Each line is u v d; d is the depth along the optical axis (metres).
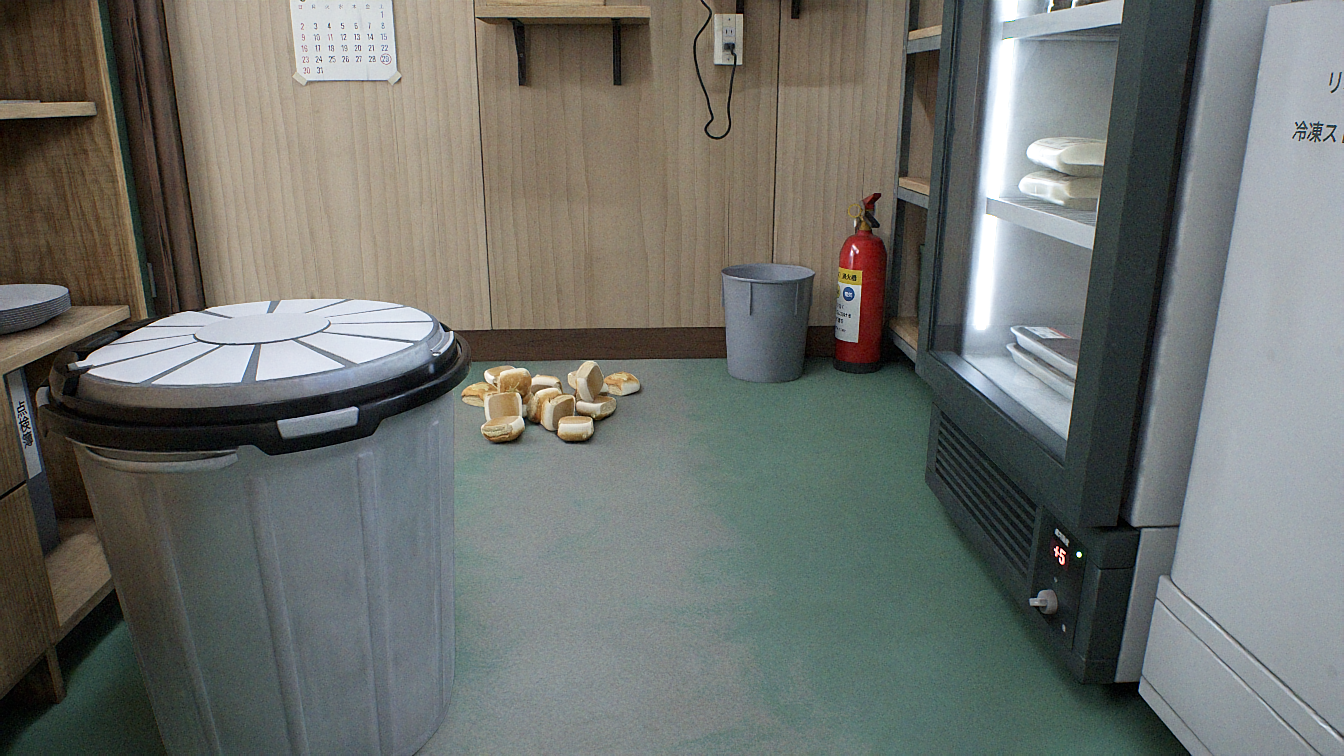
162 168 2.268
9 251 1.253
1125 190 0.897
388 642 0.925
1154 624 1.001
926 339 1.512
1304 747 0.770
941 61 1.416
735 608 1.300
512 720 1.064
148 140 2.235
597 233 2.426
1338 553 0.732
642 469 1.785
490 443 1.918
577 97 2.322
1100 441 0.975
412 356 0.887
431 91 2.299
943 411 1.534
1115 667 1.062
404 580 0.924
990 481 1.336
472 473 1.765
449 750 1.013
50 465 1.348
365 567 0.879
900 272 2.475
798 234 2.453
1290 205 0.783
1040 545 1.169
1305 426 0.769
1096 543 1.029
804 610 1.294
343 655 0.892
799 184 2.414
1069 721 1.058
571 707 1.087
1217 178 0.897
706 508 1.616
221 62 2.253
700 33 2.223
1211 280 0.928
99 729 1.039
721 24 2.250
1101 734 1.036
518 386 2.027
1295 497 0.782
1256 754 0.832
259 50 2.249
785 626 1.255
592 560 1.435
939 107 1.429
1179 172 0.910
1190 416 0.972
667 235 2.436
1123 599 1.035
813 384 2.312
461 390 2.264
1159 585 0.991
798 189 2.418
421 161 2.348
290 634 0.858
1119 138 0.905
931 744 1.023
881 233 2.464
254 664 0.859
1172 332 0.943
